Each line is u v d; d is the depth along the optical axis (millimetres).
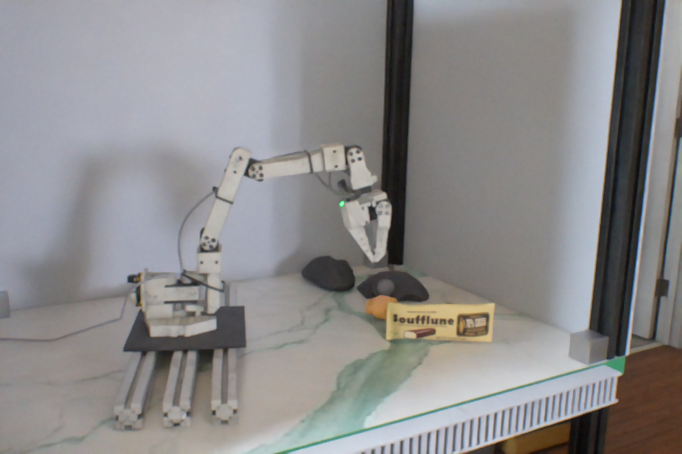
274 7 1207
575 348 921
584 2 954
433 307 965
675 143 2989
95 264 1133
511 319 1087
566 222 1018
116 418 709
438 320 967
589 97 961
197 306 914
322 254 1358
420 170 1337
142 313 971
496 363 907
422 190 1336
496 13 1112
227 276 1261
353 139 1343
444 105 1253
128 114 1114
